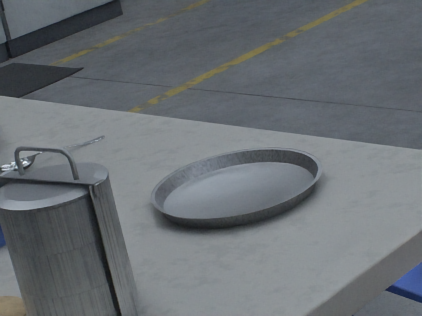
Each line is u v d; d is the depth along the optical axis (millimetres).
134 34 5814
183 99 4538
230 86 4581
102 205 1140
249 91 4463
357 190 1408
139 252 1361
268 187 1471
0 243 1452
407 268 1257
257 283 1221
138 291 1260
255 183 1493
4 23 5770
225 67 4866
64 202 1117
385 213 1327
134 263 1334
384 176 1434
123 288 1173
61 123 1940
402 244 1245
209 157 1568
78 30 6128
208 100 4457
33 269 1147
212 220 1369
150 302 1229
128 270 1197
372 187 1408
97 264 1152
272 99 4305
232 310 1174
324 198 1405
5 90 5221
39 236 1128
